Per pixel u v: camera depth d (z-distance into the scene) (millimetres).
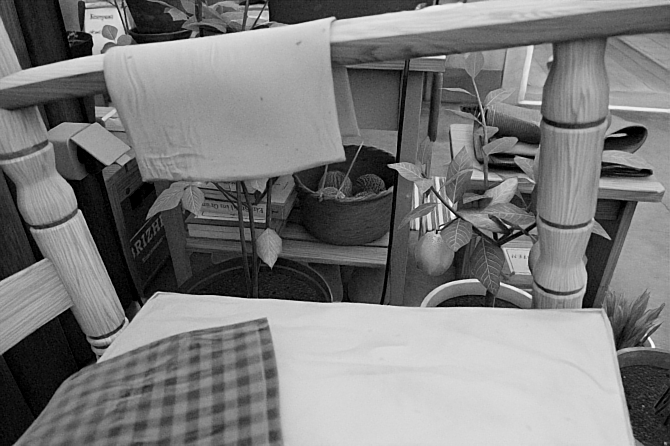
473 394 287
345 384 304
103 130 747
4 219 654
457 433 266
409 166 661
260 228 1009
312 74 326
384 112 798
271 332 362
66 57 748
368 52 323
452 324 350
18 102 351
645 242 1330
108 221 894
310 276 880
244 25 602
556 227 376
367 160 1167
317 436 275
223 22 603
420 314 376
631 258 1268
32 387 735
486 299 769
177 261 1027
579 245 380
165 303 447
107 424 294
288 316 381
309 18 724
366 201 953
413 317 370
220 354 332
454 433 267
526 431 267
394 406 285
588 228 372
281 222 1048
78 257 423
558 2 300
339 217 971
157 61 332
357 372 312
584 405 284
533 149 940
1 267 654
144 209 1136
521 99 2337
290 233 1062
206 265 1258
